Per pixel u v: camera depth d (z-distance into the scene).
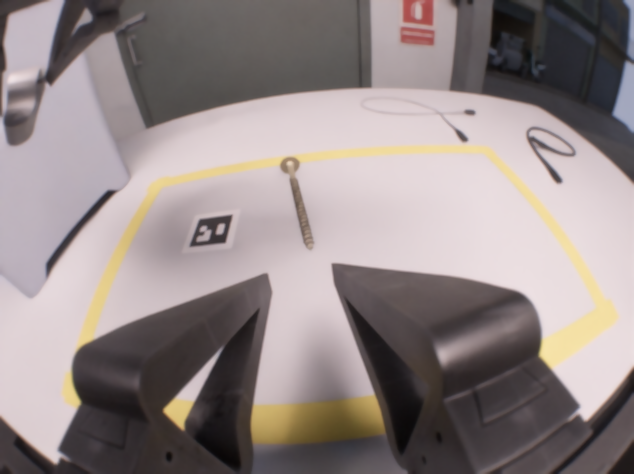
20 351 0.117
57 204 0.195
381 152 0.286
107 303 0.165
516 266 0.160
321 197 0.233
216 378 0.063
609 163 0.287
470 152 0.282
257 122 0.394
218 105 0.783
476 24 0.500
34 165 0.150
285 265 0.182
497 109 0.428
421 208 0.213
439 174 0.249
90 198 0.247
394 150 0.288
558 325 0.120
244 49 0.648
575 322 0.116
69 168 0.203
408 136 0.316
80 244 0.224
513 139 0.318
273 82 0.750
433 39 0.638
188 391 0.121
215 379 0.062
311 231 0.204
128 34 0.497
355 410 0.112
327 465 0.092
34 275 0.166
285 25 0.604
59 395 0.100
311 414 0.112
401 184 0.239
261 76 0.728
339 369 0.129
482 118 0.377
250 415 0.060
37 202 0.164
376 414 0.109
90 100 0.203
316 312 0.155
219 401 0.056
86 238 0.231
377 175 0.252
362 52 0.689
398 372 0.059
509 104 0.473
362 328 0.074
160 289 0.174
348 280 0.073
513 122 0.377
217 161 0.308
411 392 0.054
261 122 0.392
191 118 0.484
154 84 0.668
